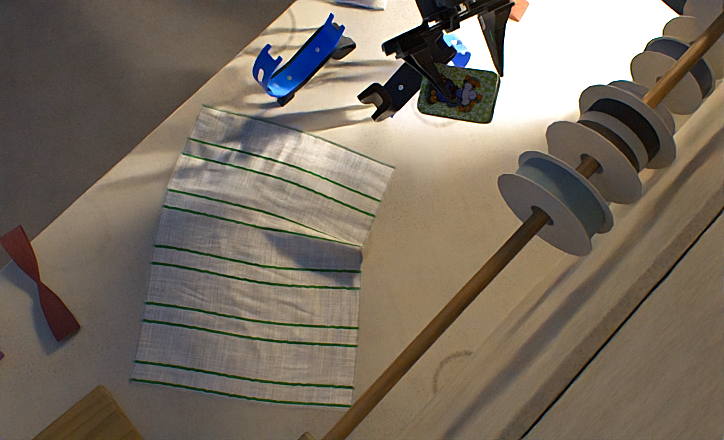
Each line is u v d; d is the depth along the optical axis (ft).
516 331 2.303
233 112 3.778
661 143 1.683
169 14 7.180
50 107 6.949
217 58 7.069
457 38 3.579
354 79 3.826
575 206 1.588
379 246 3.612
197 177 3.694
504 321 2.997
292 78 3.761
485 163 3.715
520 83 3.819
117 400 3.438
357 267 3.582
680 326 1.001
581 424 1.030
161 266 3.585
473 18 3.908
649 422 0.808
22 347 3.496
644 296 1.314
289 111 3.784
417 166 3.711
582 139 1.673
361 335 3.507
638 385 0.950
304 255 3.593
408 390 3.446
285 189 3.679
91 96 6.975
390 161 3.718
